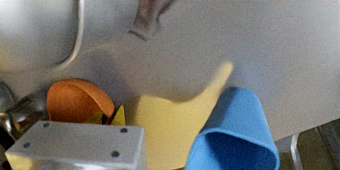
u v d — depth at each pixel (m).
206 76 0.228
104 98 0.238
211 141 0.201
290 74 0.196
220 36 0.206
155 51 0.236
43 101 0.316
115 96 0.283
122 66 0.259
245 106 0.171
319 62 0.181
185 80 0.238
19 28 0.099
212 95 0.234
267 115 0.221
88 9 0.140
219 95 0.231
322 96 0.192
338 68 0.176
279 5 0.174
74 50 0.145
